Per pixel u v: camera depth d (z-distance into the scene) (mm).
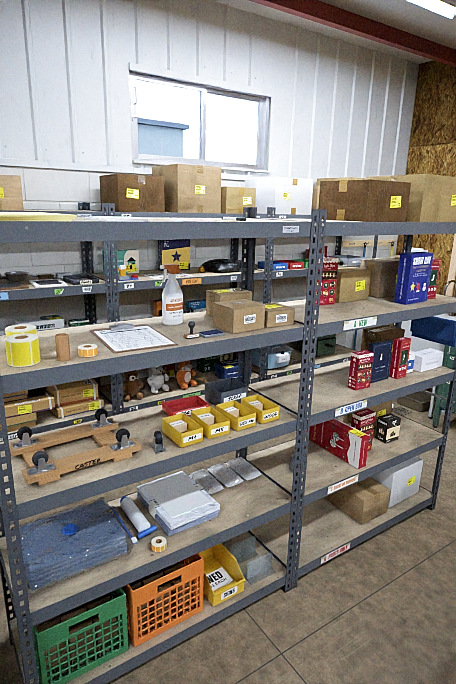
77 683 1745
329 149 4161
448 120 4360
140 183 2831
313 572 2437
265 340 1821
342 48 3970
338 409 2180
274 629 2103
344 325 2056
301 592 2309
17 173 2831
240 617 2160
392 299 2562
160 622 1998
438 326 2823
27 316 3070
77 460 1608
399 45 3643
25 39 2686
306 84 3855
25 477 1502
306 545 2487
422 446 2709
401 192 2170
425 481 3281
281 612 2192
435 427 4090
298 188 3494
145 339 1676
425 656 1994
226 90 3523
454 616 2194
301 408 2059
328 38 3864
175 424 1882
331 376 2575
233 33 3389
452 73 4269
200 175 3030
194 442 1809
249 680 1874
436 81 4403
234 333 1794
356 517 2685
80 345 1509
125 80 3053
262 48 3549
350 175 4388
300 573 2342
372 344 2423
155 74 3136
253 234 1663
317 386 2426
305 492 2235
